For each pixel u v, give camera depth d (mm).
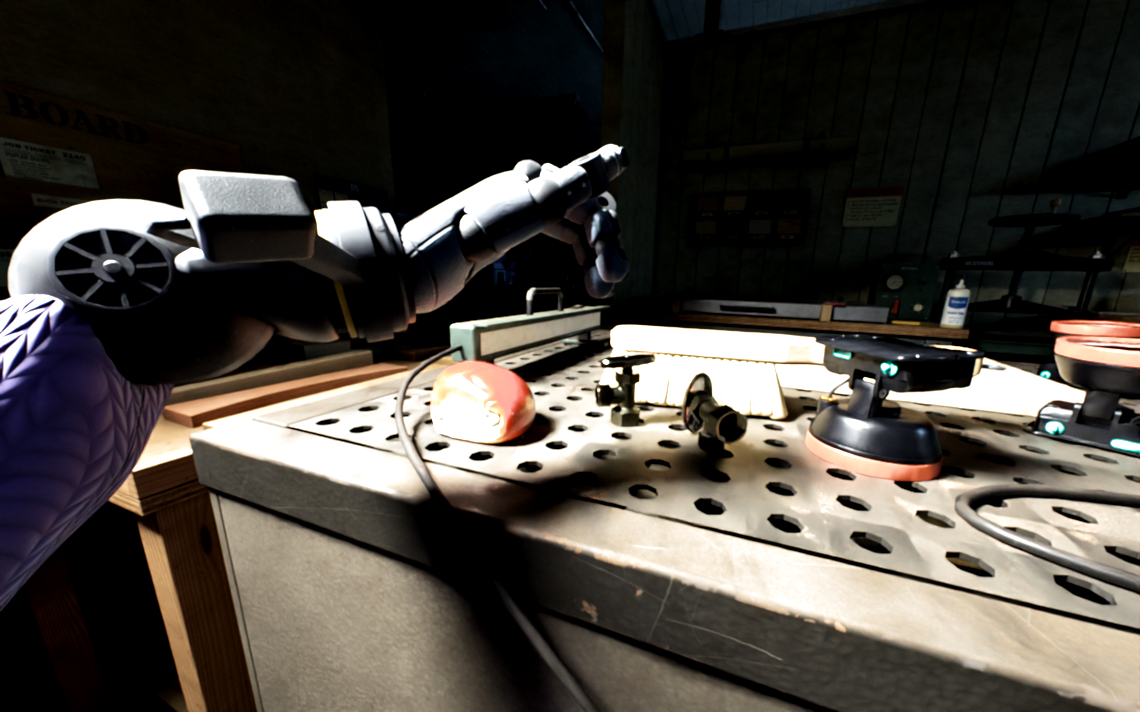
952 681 143
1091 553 199
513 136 6431
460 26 3630
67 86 1478
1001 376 514
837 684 159
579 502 229
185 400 625
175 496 400
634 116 2013
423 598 249
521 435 329
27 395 121
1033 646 145
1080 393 439
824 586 171
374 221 175
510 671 234
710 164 2457
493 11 3409
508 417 297
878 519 223
